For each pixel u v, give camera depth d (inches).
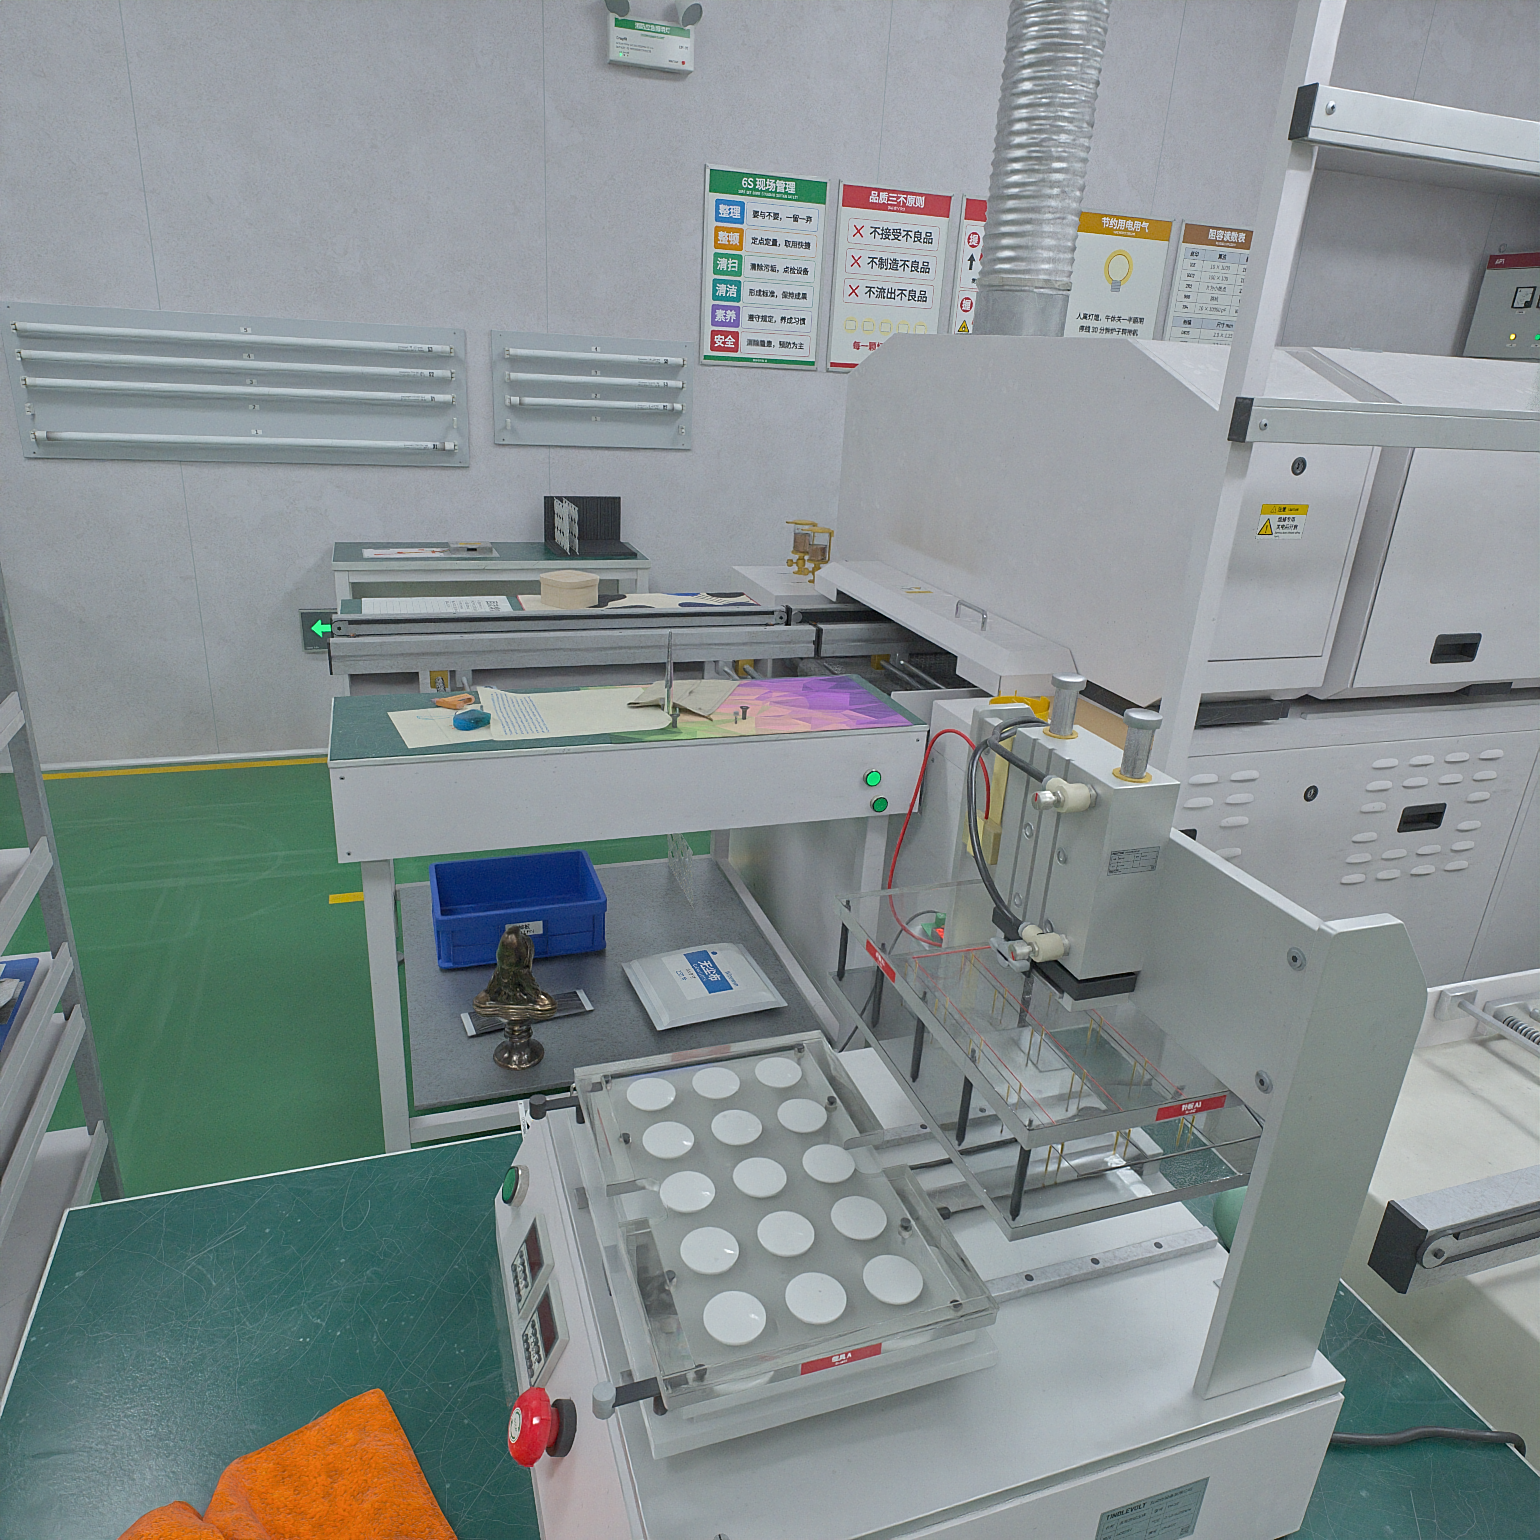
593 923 90.70
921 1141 32.61
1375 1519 28.13
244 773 144.91
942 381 89.49
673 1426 23.60
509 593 153.96
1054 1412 24.44
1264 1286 24.05
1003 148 83.40
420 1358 30.92
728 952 90.21
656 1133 28.58
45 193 121.52
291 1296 32.63
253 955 103.90
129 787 138.58
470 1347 31.35
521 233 138.25
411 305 137.14
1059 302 86.16
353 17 124.82
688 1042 80.99
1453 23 169.66
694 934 95.78
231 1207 35.74
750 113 141.86
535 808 63.84
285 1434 28.59
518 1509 27.12
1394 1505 28.51
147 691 143.25
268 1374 30.18
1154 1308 27.30
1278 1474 26.04
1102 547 71.19
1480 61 173.54
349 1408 29.10
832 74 143.38
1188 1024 24.80
